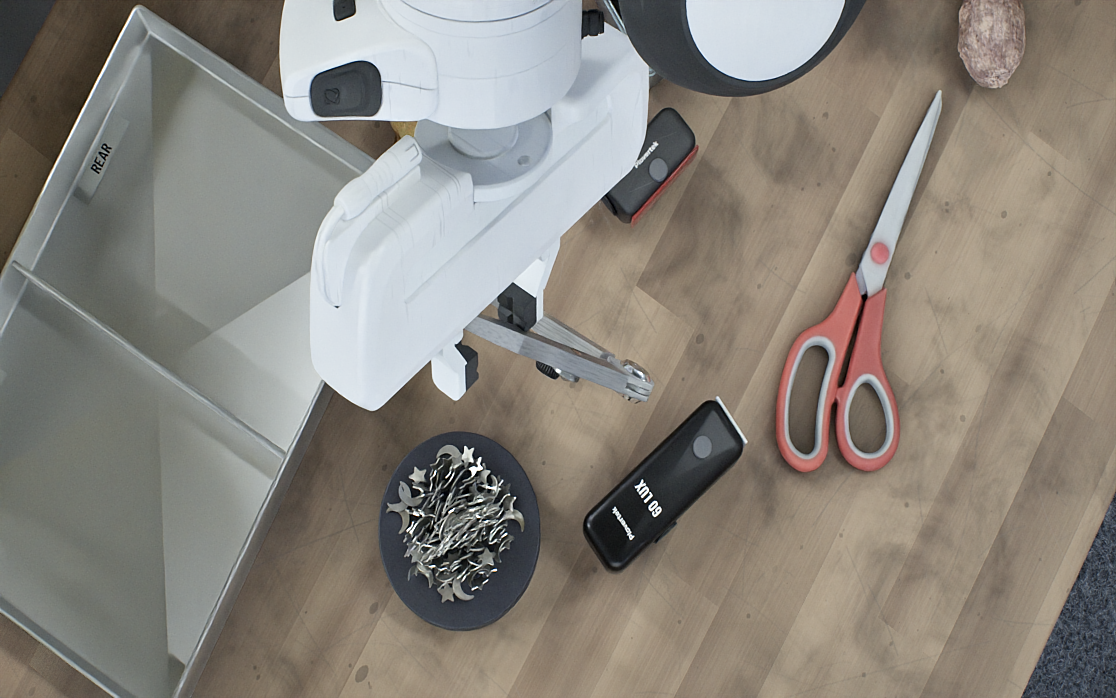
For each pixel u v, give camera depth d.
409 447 1.089
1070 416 1.090
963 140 1.114
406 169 0.775
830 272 1.103
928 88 1.119
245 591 1.078
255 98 1.110
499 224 0.827
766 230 1.107
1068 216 1.107
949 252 1.104
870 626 1.073
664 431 1.090
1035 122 1.116
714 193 1.110
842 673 1.069
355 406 1.093
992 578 1.076
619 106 0.871
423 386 1.094
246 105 1.116
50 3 1.384
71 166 1.095
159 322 1.097
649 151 1.073
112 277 1.101
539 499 1.085
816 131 1.115
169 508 1.081
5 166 1.115
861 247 1.105
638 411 1.092
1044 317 1.098
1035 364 1.094
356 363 0.785
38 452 1.086
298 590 1.078
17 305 1.099
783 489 1.085
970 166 1.112
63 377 1.092
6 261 1.107
